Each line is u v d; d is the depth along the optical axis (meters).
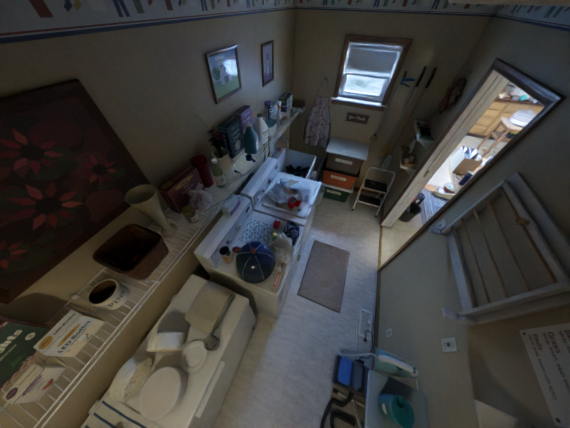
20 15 0.525
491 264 0.962
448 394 0.975
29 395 0.594
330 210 3.146
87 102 0.693
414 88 2.131
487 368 0.831
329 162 2.796
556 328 0.654
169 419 1.013
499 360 0.796
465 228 1.149
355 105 2.492
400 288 1.778
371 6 1.847
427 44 1.888
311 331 2.009
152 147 0.994
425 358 1.204
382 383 1.113
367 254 2.619
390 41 1.959
